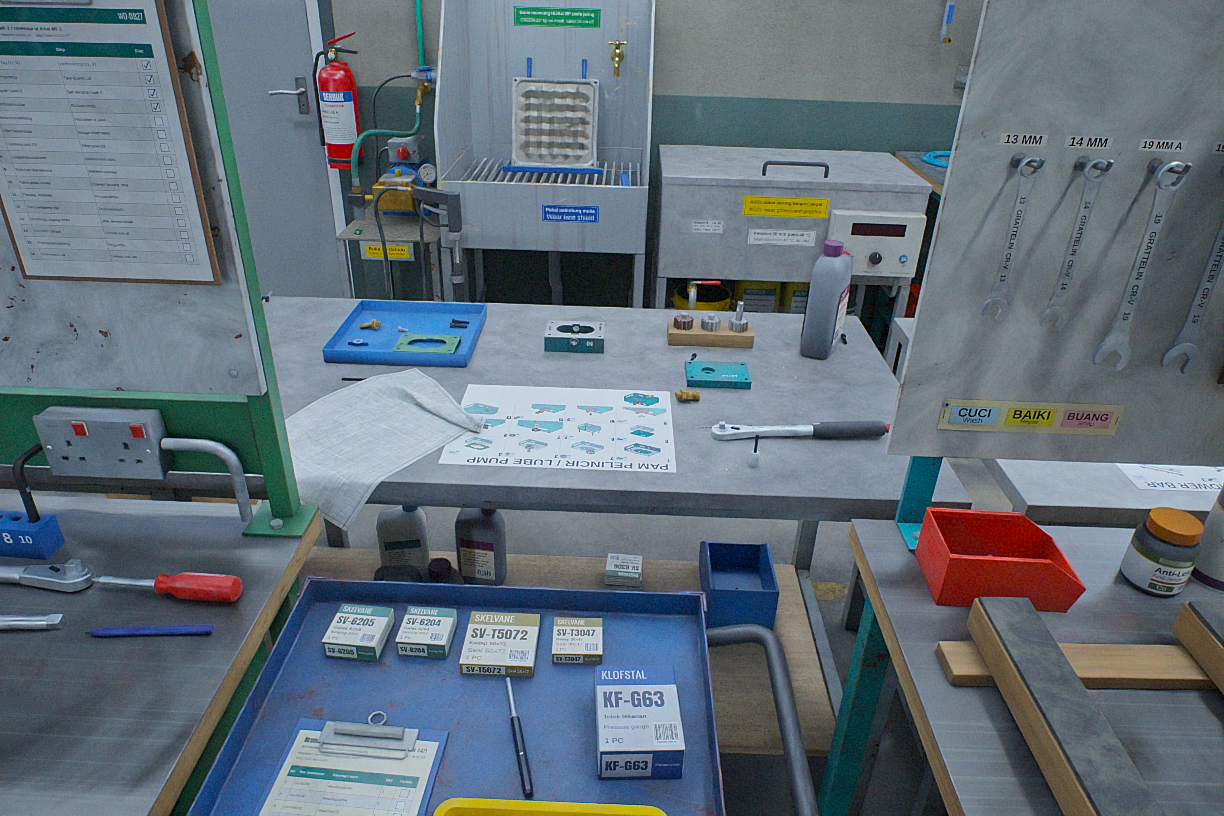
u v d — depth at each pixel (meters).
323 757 0.823
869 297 3.731
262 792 0.792
